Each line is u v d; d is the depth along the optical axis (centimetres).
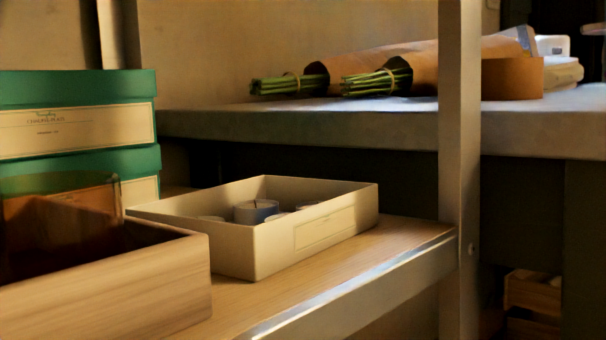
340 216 42.1
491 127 47.9
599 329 48.0
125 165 50.4
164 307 27.3
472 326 46.9
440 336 50.2
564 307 49.6
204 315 29.1
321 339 31.6
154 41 80.2
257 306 31.0
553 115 44.6
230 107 75.9
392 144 54.3
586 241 47.7
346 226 42.9
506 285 132.6
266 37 97.3
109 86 48.0
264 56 97.2
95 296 24.6
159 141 82.1
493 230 54.3
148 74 50.5
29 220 41.3
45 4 68.2
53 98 44.7
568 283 49.1
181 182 85.6
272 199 53.4
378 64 89.6
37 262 38.2
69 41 70.8
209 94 88.6
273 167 71.6
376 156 61.6
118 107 49.0
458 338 45.3
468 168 44.2
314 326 31.0
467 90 43.0
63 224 38.4
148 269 26.4
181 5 83.4
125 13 73.2
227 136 68.9
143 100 50.7
